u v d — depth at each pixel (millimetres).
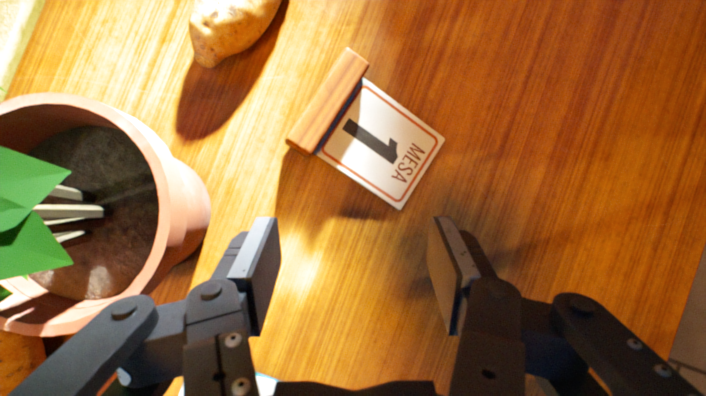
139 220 223
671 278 303
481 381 63
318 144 260
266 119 302
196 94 302
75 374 70
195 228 264
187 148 300
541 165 305
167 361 89
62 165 224
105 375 74
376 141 287
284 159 301
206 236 298
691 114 309
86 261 222
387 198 293
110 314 85
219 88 303
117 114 197
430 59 307
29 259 103
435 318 298
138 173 224
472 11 309
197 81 303
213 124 302
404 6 308
